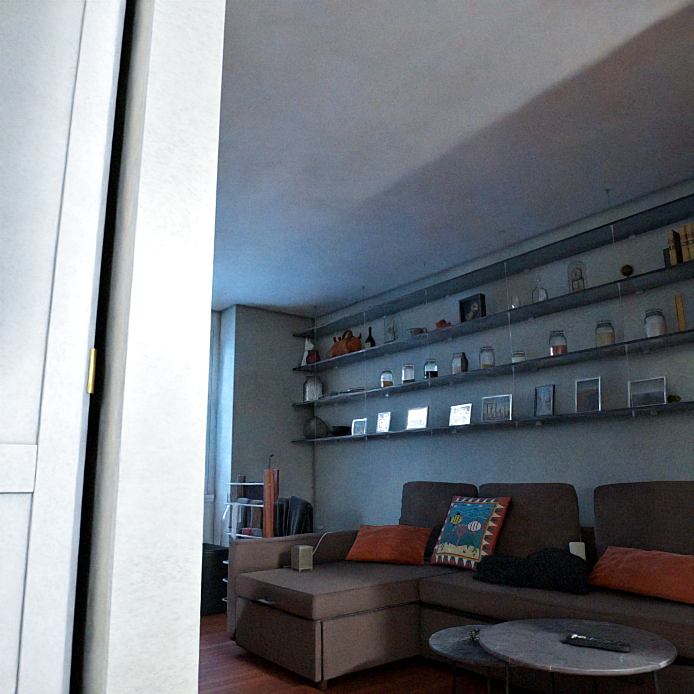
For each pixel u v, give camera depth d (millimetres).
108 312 896
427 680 2705
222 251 3962
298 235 3714
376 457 4721
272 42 2044
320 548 3555
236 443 4943
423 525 3734
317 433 5139
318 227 3597
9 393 765
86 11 917
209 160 928
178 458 813
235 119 2491
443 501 3665
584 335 3404
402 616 2890
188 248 878
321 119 2500
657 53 2102
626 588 2425
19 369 778
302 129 2572
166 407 815
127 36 1034
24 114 837
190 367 848
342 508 4986
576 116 2487
